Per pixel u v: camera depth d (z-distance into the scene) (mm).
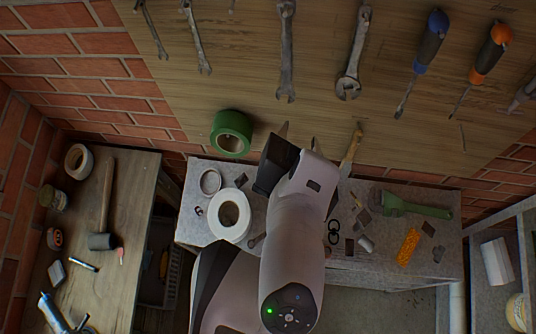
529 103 566
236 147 857
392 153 871
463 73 540
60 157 1219
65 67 783
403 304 1753
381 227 1056
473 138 723
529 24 415
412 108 669
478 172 944
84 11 595
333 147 899
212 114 841
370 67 583
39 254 1090
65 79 841
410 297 1761
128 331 990
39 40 690
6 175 948
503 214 1128
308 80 652
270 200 466
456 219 1040
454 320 1523
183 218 1116
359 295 1792
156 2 518
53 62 770
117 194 1140
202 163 1174
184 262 1925
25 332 1003
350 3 464
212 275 401
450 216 1030
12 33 680
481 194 1104
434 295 1749
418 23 468
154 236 1729
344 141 857
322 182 428
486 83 548
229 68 657
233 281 406
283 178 460
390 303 1762
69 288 1045
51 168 1169
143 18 555
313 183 427
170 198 1362
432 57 461
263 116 811
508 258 1217
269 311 339
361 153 903
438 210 1032
